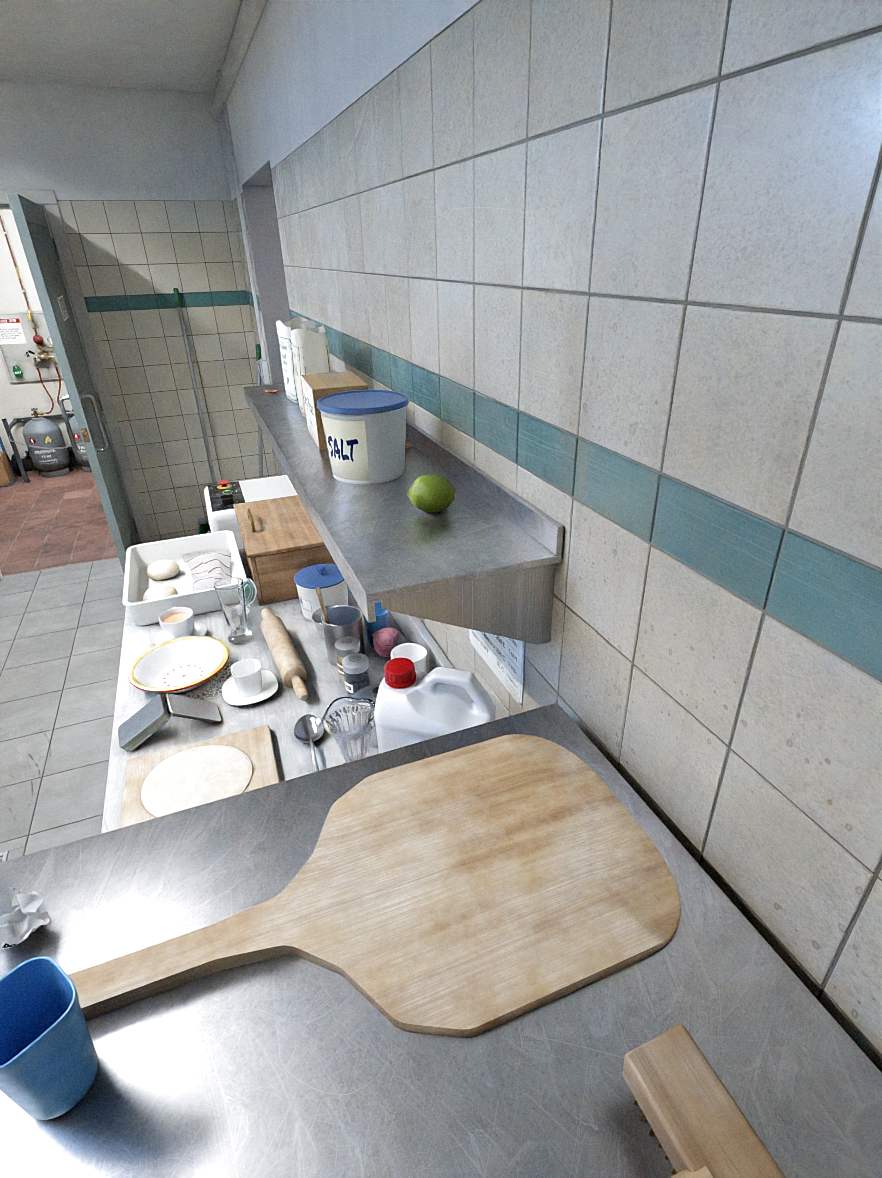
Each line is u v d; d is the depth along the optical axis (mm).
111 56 2622
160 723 1255
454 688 1027
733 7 438
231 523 2151
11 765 2497
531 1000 509
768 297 458
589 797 701
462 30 789
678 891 602
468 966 534
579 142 621
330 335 1840
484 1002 509
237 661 1524
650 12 507
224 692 1394
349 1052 486
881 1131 437
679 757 668
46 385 5695
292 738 1279
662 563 630
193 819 690
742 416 501
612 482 682
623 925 564
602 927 563
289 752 1244
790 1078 466
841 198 395
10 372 5537
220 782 1147
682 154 505
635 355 606
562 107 634
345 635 1451
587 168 617
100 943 567
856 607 442
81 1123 450
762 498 499
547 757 756
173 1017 511
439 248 987
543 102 662
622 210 583
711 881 611
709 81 471
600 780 727
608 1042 489
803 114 407
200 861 642
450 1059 481
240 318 3753
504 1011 502
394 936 558
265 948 545
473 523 908
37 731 2673
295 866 634
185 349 3717
